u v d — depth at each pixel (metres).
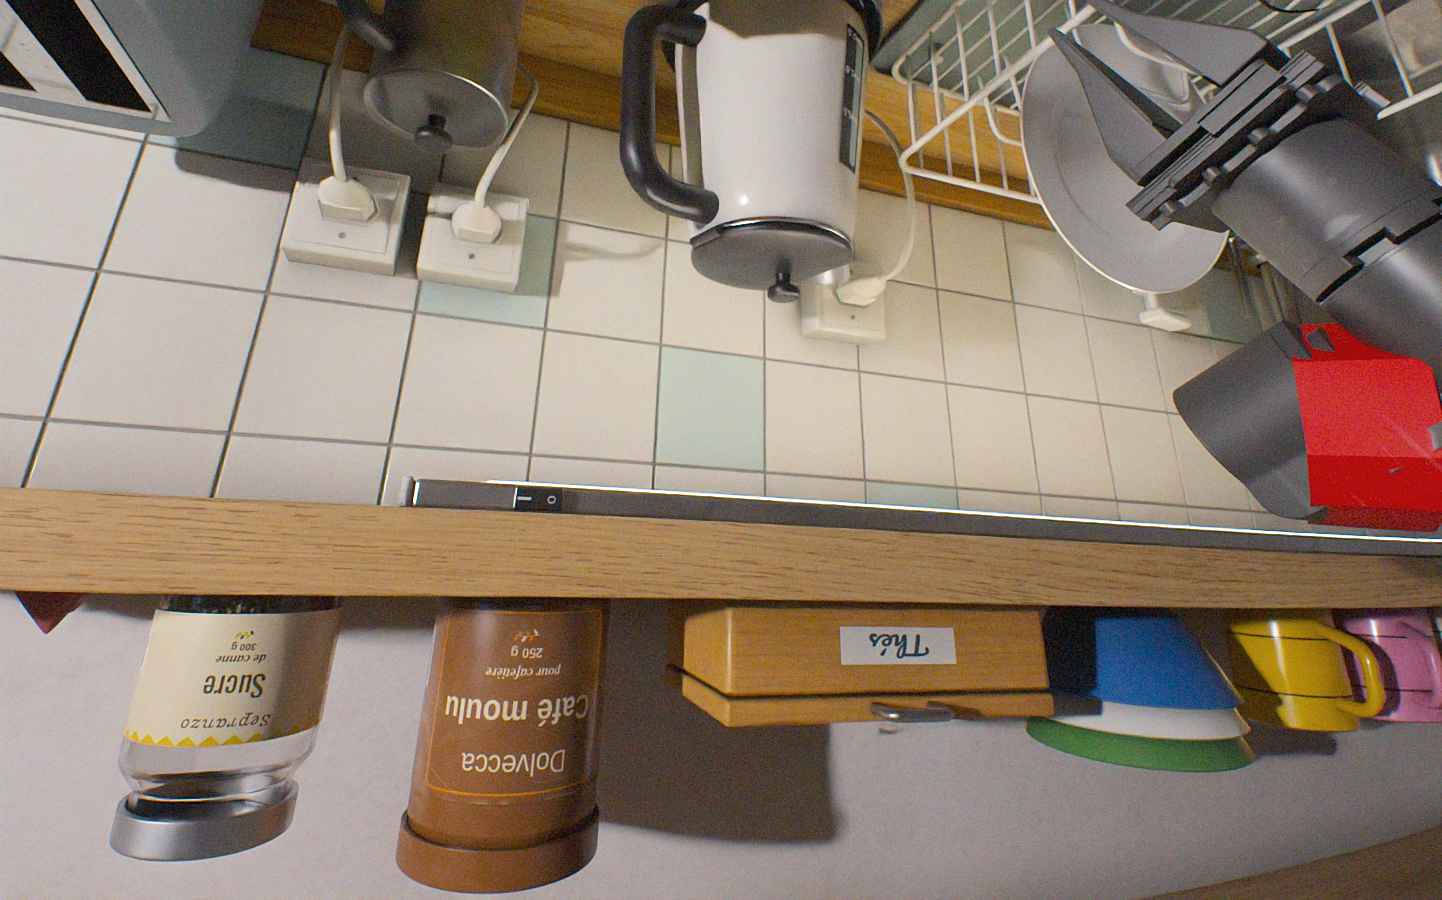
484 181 0.466
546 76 0.626
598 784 0.481
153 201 0.493
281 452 0.471
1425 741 0.767
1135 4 0.541
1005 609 0.421
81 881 0.379
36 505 0.256
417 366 0.518
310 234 0.492
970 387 0.693
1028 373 0.725
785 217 0.449
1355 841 0.690
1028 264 0.776
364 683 0.453
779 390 0.617
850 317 0.630
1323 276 0.271
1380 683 0.523
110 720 0.406
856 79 0.503
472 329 0.541
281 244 0.484
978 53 0.599
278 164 0.530
